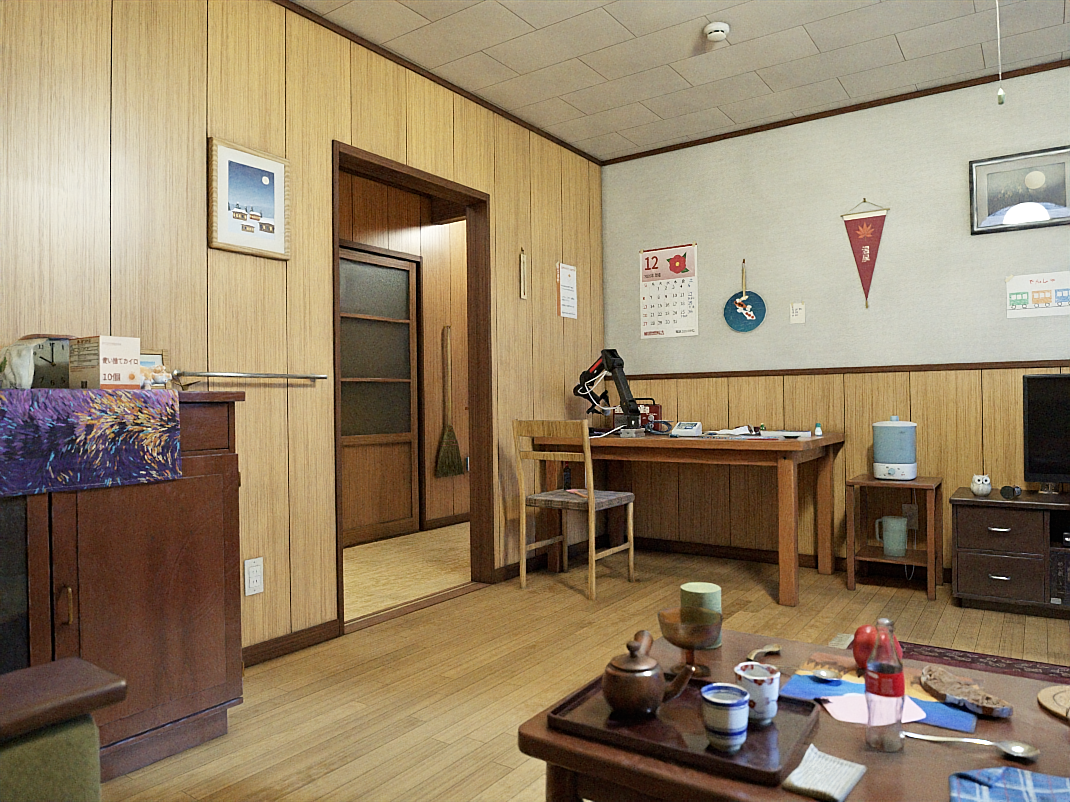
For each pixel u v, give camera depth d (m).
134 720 1.773
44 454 1.614
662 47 3.154
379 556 4.402
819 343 3.914
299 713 2.166
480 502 3.723
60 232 2.087
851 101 3.747
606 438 3.698
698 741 1.011
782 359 4.029
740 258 4.164
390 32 2.990
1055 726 1.037
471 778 1.779
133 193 2.261
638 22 2.940
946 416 3.565
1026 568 2.962
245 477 2.571
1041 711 1.088
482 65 3.305
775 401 4.051
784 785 0.892
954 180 3.539
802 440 3.213
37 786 0.762
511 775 1.791
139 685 1.781
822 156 3.900
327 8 2.794
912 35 3.051
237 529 2.017
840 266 3.851
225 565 1.985
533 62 3.283
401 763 1.858
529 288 4.013
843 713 1.097
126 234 2.243
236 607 2.009
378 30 2.972
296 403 2.753
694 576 3.794
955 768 0.929
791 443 3.166
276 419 2.680
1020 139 3.378
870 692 0.990
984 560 3.050
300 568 2.754
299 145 2.779
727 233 4.208
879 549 3.603
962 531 3.098
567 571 3.929
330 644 2.794
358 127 3.023
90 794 0.809
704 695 0.994
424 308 5.306
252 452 2.596
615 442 3.667
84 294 2.140
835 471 3.868
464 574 3.916
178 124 2.384
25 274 2.011
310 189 2.819
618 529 4.482
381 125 3.129
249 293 2.595
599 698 1.165
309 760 1.876
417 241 5.257
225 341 2.516
